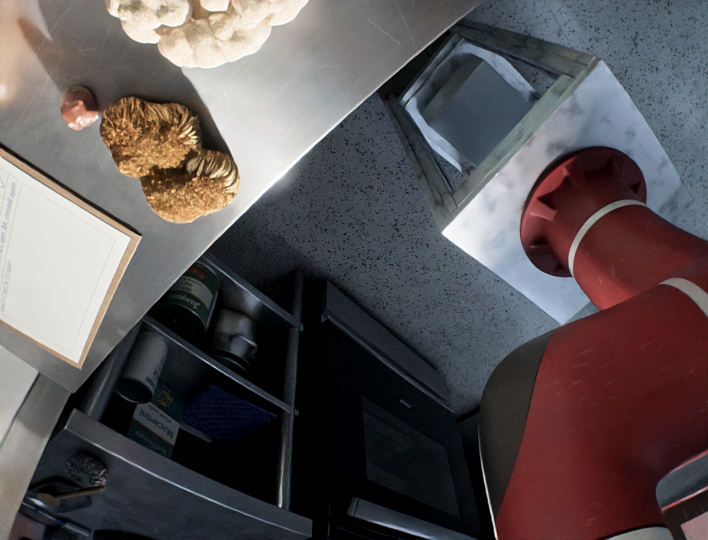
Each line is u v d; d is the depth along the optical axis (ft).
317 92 0.913
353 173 4.179
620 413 0.701
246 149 0.985
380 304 5.188
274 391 4.035
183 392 3.050
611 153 1.576
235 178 0.981
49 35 0.777
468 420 6.518
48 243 1.093
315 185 4.240
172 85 0.882
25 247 1.096
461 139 3.158
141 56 0.836
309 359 3.955
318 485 2.820
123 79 0.862
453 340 5.620
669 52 3.383
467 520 3.889
